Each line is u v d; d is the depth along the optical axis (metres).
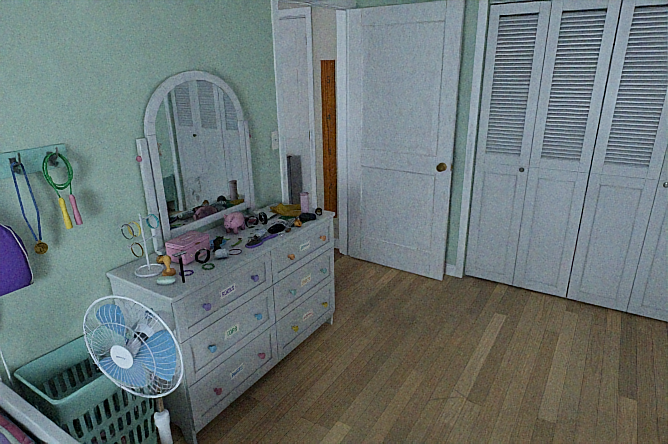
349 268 3.761
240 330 2.152
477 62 3.004
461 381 2.422
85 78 1.773
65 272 1.840
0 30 1.509
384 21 3.139
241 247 2.207
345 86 3.508
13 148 1.603
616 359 2.574
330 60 3.604
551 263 3.191
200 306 1.898
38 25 1.602
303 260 2.503
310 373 2.506
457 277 3.572
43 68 1.640
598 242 2.982
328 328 2.924
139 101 1.988
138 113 1.994
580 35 2.707
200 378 1.964
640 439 2.036
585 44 2.707
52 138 1.708
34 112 1.640
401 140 3.339
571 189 2.978
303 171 4.130
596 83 2.718
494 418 2.169
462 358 2.607
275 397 2.332
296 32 3.721
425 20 2.974
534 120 2.968
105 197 1.931
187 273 1.945
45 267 1.769
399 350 2.690
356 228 3.828
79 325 1.932
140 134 2.021
